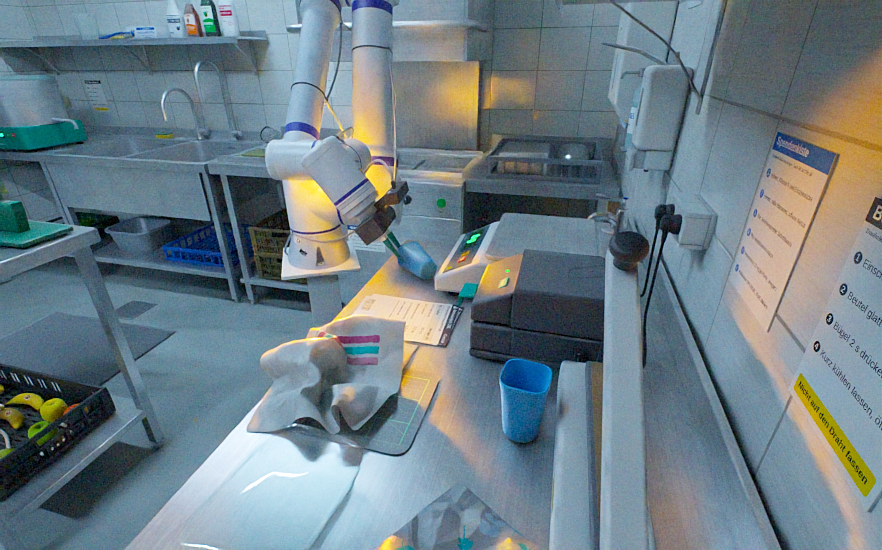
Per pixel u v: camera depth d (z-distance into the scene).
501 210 2.793
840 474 0.384
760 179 0.606
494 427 0.634
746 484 0.478
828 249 0.438
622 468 0.369
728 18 0.815
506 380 0.613
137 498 1.554
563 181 1.963
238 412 1.927
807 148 0.492
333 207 1.304
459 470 0.569
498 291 0.724
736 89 0.733
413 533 0.493
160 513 0.519
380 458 0.587
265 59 2.779
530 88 2.443
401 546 0.474
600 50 2.278
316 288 1.462
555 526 0.438
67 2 2.979
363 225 0.988
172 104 3.103
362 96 1.265
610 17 2.206
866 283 0.375
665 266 1.047
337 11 1.234
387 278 1.062
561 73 2.371
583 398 0.597
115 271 3.212
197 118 3.023
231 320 2.602
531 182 1.938
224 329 2.516
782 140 0.550
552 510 0.474
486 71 2.466
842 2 0.465
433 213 2.087
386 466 0.576
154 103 3.139
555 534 0.431
